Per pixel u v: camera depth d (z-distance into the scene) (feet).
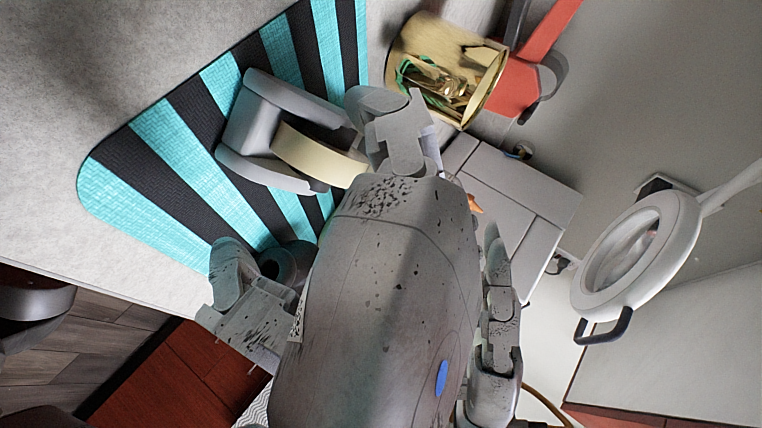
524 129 2.217
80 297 4.035
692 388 1.754
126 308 4.777
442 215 0.289
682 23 1.350
